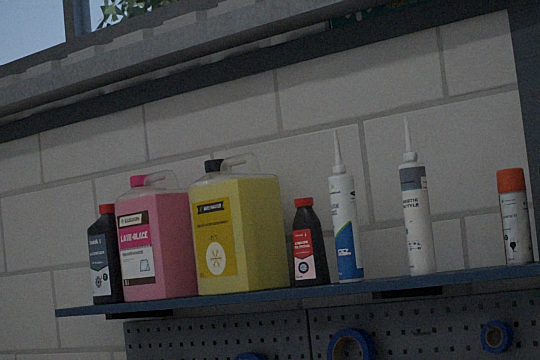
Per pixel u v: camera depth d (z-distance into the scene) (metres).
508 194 2.090
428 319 2.369
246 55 2.727
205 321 2.813
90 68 2.935
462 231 2.336
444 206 2.364
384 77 2.463
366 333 2.457
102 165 3.099
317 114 2.590
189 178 2.872
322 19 2.542
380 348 2.454
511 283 2.256
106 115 3.086
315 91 2.593
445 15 2.347
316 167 2.595
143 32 3.058
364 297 2.508
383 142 2.467
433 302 2.361
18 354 3.389
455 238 2.347
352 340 2.506
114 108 3.055
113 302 2.840
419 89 2.402
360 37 2.498
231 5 2.835
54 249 3.252
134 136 3.009
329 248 2.573
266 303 2.704
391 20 2.441
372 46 2.483
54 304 3.260
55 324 3.258
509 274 2.000
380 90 2.471
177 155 2.902
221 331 2.777
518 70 2.232
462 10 2.319
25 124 3.329
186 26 2.693
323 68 2.577
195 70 2.844
